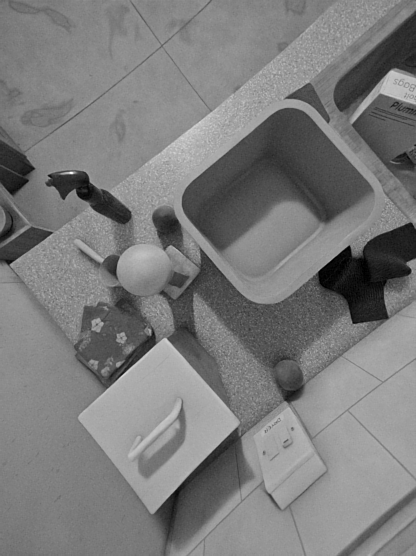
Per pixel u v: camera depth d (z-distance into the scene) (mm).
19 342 376
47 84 1410
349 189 372
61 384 386
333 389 383
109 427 266
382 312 440
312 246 406
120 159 1391
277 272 423
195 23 1418
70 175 284
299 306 446
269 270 444
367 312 440
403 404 296
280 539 269
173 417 239
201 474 428
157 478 264
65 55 1416
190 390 267
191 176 341
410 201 450
